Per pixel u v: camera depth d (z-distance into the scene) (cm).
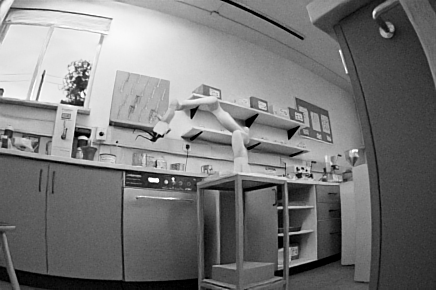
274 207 219.7
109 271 152.7
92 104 235.9
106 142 231.4
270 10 298.3
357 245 158.6
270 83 366.9
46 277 135.0
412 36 26.2
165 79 282.7
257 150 323.7
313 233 246.1
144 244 168.6
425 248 22.8
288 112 329.2
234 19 320.1
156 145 255.7
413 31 25.9
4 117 181.9
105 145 234.7
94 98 238.1
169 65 289.4
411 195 26.8
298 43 362.1
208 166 251.5
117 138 237.6
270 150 328.6
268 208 216.2
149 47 281.8
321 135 400.4
